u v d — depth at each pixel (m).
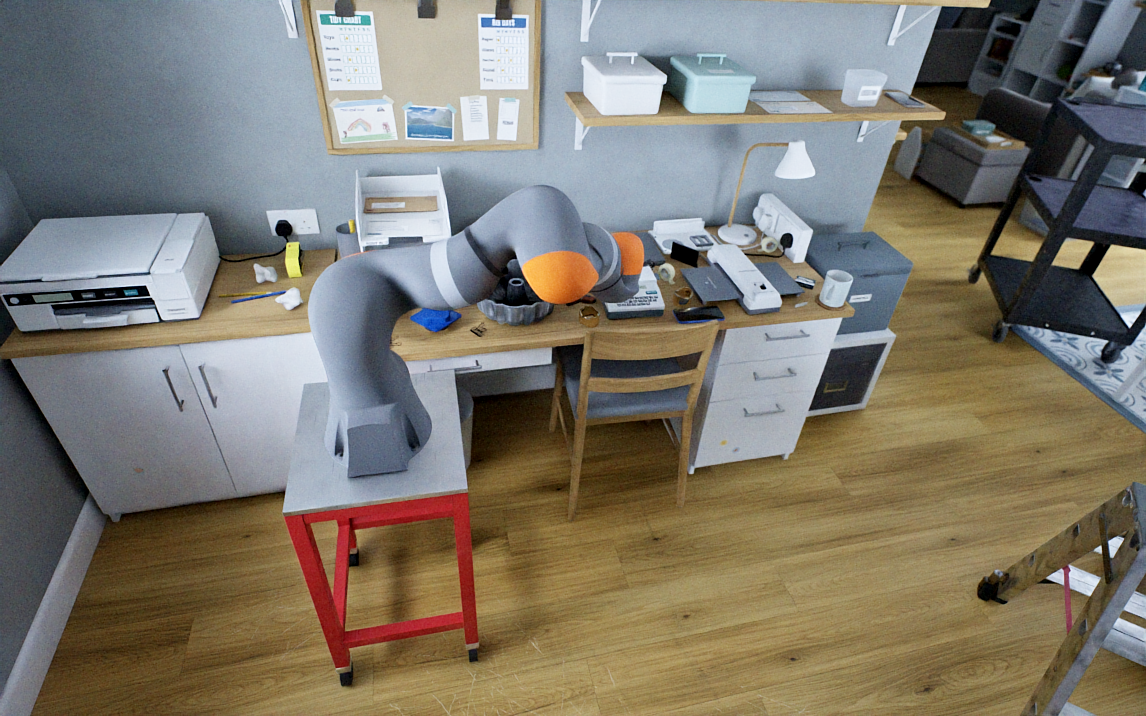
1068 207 2.845
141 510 2.183
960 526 2.366
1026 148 4.533
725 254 2.193
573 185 2.295
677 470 2.493
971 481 2.548
